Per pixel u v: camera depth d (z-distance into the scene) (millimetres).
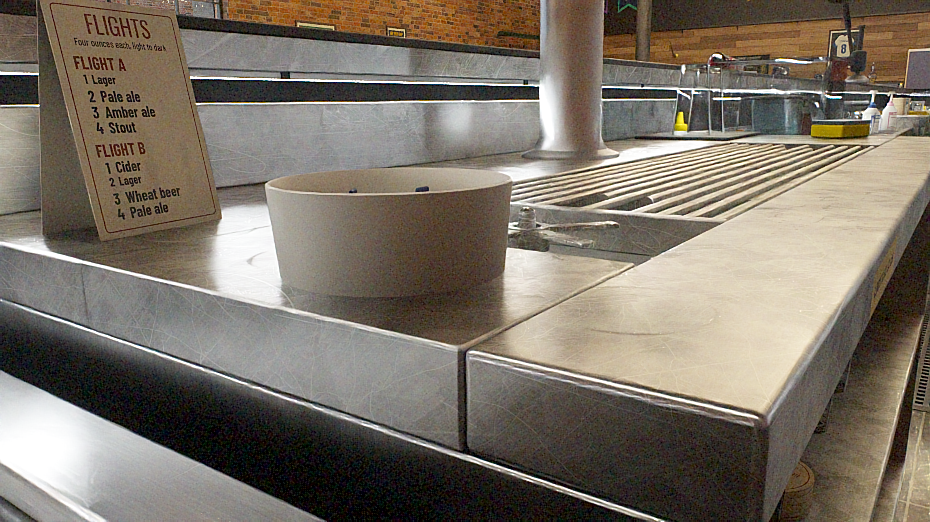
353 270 304
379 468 277
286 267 328
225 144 720
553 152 1030
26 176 572
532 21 16208
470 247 316
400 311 285
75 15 442
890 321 1481
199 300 329
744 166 951
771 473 197
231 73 755
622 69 1517
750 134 1574
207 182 519
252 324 308
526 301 297
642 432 207
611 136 1481
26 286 435
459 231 310
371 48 892
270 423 314
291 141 789
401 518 275
